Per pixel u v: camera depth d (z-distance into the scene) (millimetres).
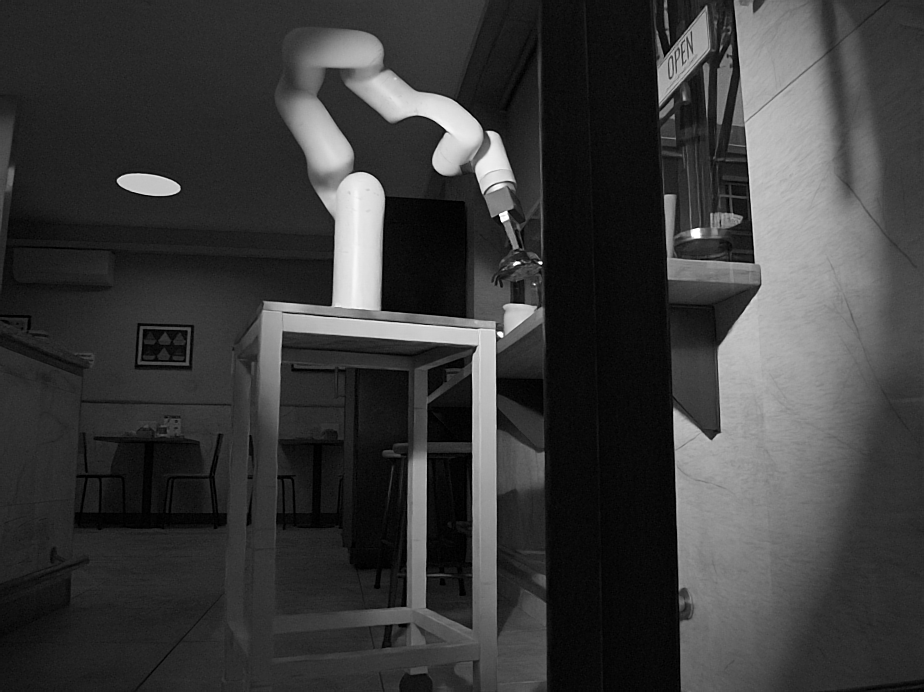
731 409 1296
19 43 3825
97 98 4465
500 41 3416
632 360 606
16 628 2175
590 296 592
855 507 967
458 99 4073
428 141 5177
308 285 7165
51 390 2444
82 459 6526
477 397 1343
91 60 4032
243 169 5623
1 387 2058
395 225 4015
